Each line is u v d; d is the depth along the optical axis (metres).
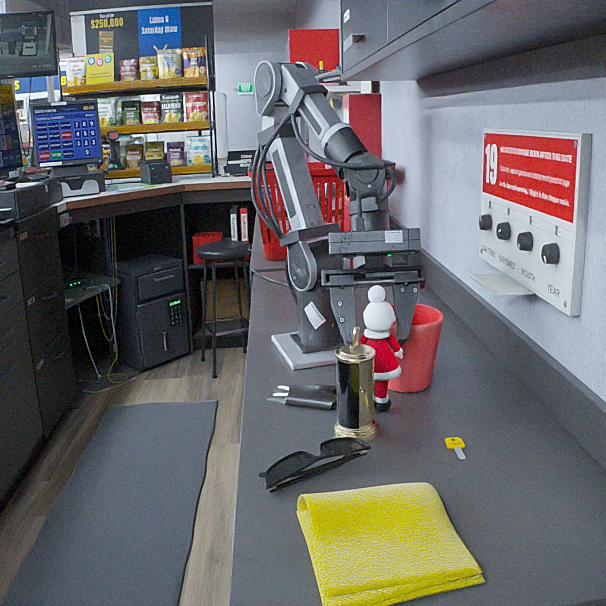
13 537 2.064
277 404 0.853
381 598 0.486
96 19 3.841
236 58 11.416
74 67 3.628
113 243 4.208
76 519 2.166
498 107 0.969
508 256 0.923
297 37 2.965
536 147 0.801
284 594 0.502
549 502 0.606
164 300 3.551
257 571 0.530
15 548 2.006
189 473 2.461
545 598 0.479
